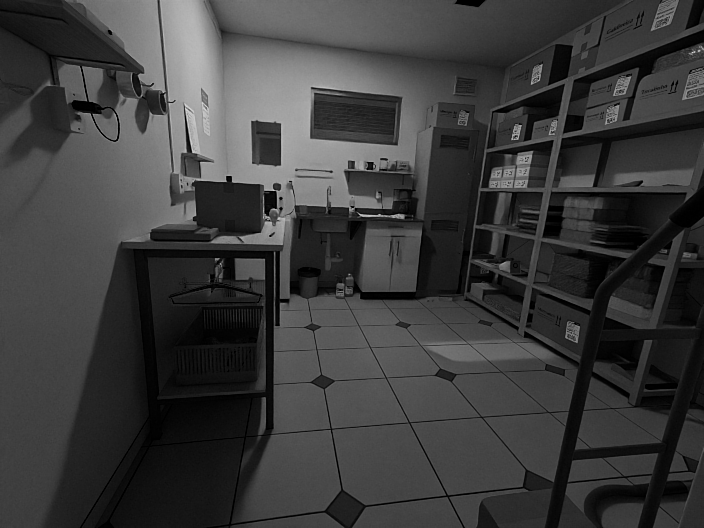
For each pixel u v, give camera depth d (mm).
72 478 984
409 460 1414
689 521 374
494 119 3752
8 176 749
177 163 1858
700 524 365
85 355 1029
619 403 1908
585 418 1757
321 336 2555
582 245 2206
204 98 2452
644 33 1890
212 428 1544
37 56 838
